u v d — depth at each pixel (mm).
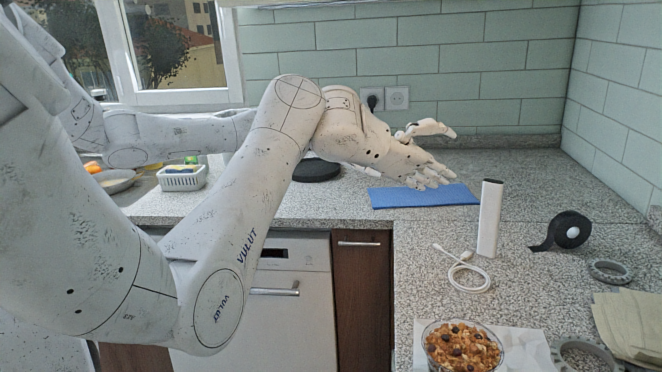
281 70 1590
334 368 1343
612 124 1168
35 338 399
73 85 656
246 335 1344
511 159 1442
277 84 550
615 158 1152
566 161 1394
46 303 253
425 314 731
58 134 234
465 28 1442
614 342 633
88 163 1562
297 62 1570
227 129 891
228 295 387
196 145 858
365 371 1336
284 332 1316
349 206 1163
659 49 965
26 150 214
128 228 297
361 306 1240
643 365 582
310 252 1183
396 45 1496
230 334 389
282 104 532
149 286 305
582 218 872
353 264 1188
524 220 1029
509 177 1292
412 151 657
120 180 1465
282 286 1248
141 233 318
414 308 748
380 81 1552
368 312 1245
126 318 296
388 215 1097
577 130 1388
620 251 879
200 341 352
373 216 1097
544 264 851
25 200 221
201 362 1421
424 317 724
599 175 1241
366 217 1094
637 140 1049
